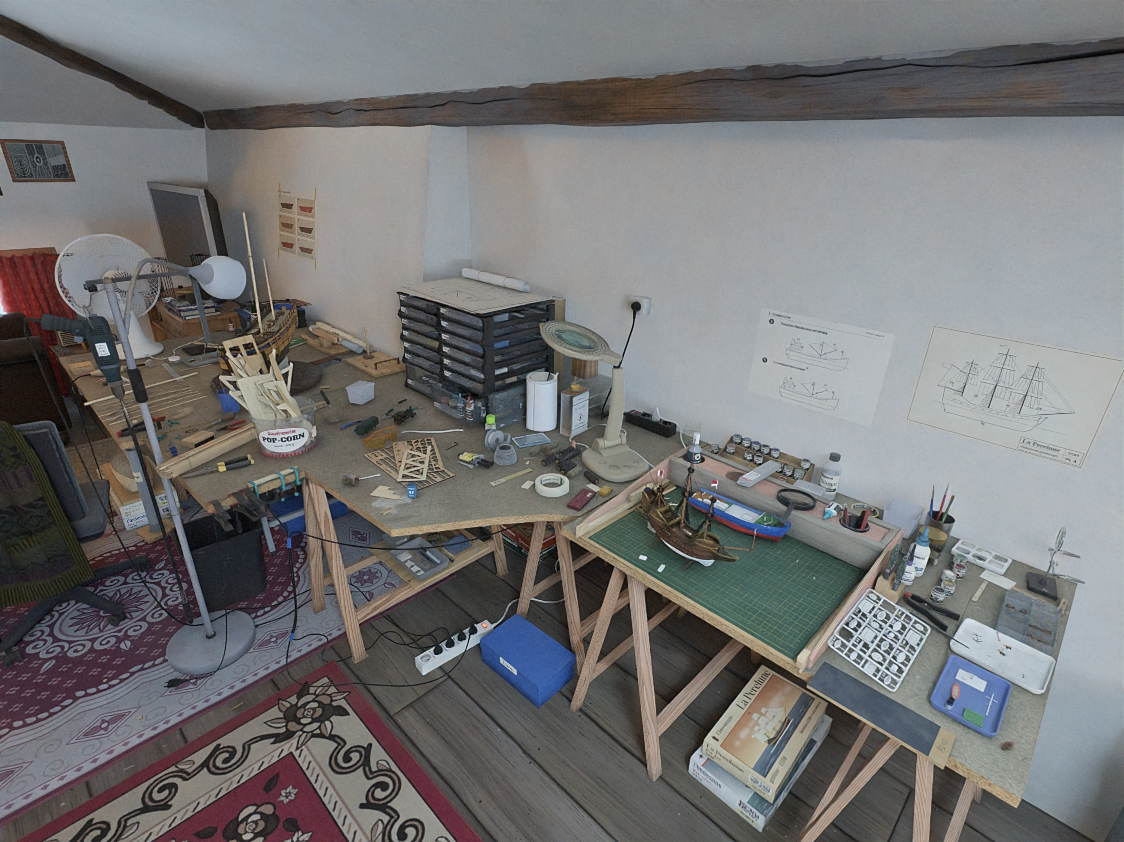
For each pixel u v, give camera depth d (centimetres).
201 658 212.1
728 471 183.0
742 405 209.7
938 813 174.5
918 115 139.8
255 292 251.1
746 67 155.9
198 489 182.3
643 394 240.8
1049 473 151.8
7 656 211.1
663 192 208.2
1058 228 137.5
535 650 213.5
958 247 152.0
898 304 165.5
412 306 242.7
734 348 205.6
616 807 173.5
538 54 181.0
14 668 212.1
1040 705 117.3
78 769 178.6
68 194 406.8
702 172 195.8
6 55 314.7
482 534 296.1
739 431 213.6
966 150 145.4
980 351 154.9
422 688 209.9
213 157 446.6
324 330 314.5
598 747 191.0
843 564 154.9
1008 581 152.3
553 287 260.1
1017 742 109.6
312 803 171.3
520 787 178.2
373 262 307.9
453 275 290.9
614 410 199.5
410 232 280.8
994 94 123.0
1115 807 162.5
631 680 215.8
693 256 206.9
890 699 116.6
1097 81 112.2
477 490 186.3
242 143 404.7
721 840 165.9
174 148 441.2
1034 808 176.7
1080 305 138.5
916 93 132.2
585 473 194.5
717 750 176.6
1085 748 163.6
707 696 210.3
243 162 408.2
